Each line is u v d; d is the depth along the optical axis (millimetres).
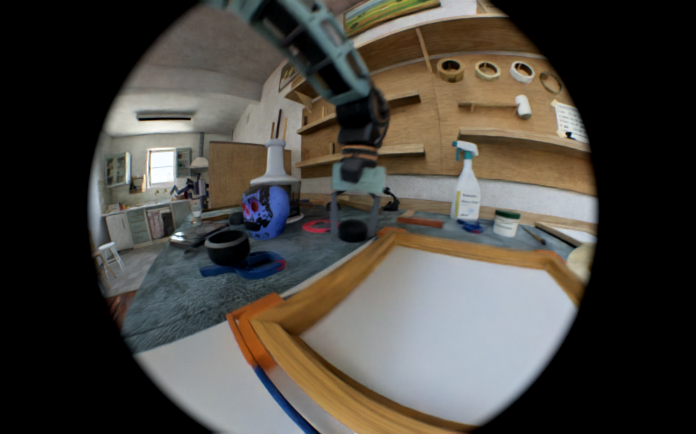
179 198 1950
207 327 62
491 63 193
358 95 163
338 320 90
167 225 1965
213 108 1630
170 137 1710
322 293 97
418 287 120
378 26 445
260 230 244
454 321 72
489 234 243
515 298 64
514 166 292
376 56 456
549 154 170
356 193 799
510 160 299
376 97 175
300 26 70
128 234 903
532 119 186
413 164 565
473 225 293
